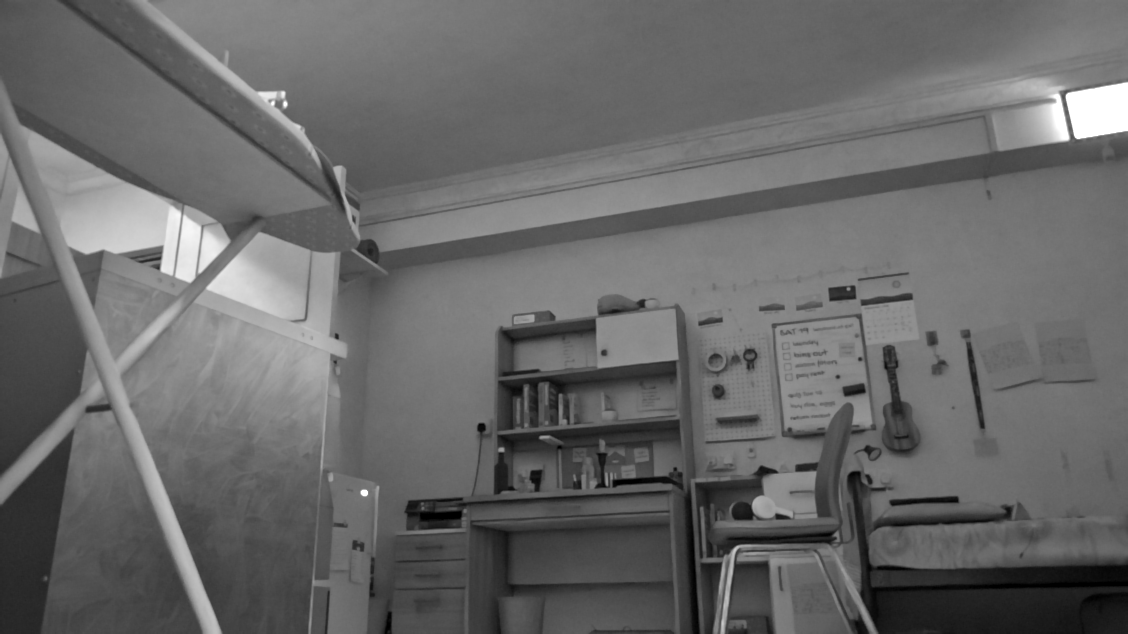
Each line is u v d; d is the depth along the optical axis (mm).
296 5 3641
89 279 1642
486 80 4170
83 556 1513
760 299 4626
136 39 1030
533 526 4363
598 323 4620
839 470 2689
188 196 1394
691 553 4157
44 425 1581
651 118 4510
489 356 5080
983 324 4214
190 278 3845
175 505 1697
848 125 4435
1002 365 4129
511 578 4540
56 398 1587
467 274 5297
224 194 1389
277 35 3827
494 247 5190
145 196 4864
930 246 4408
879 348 4346
